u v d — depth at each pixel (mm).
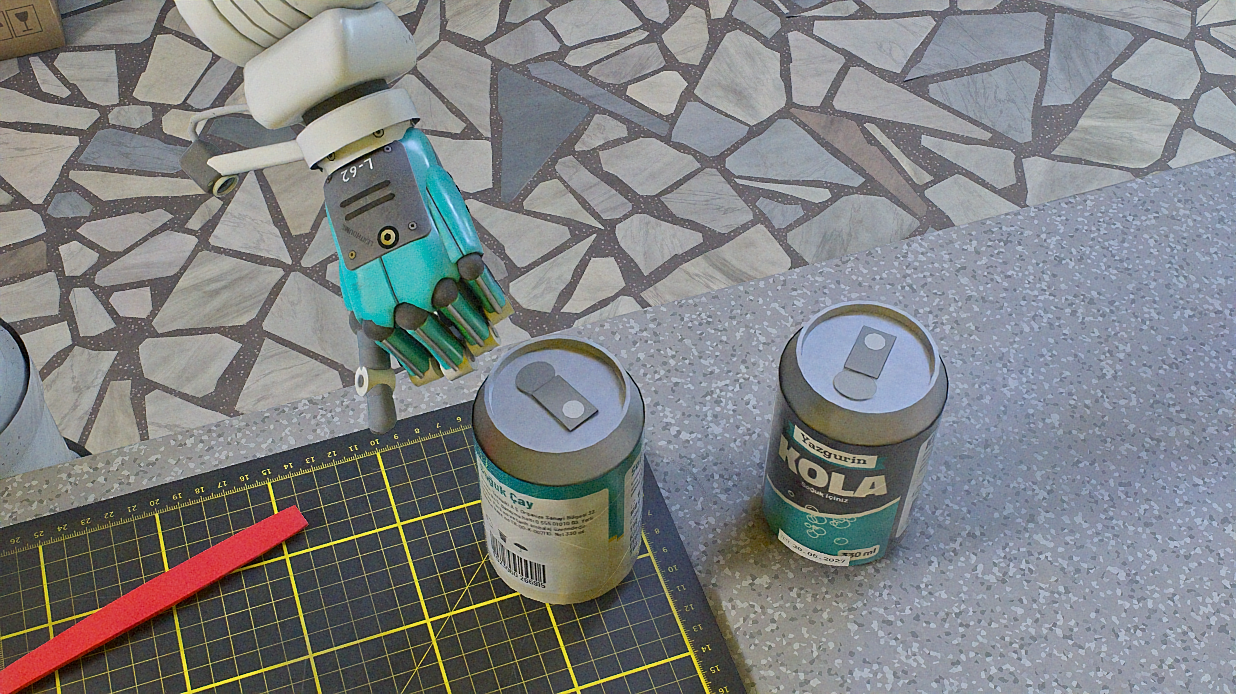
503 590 663
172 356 1804
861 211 1950
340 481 697
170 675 638
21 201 1956
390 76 561
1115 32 2161
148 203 1955
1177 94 2083
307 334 1824
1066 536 684
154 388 1776
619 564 640
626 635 650
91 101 2069
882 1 2201
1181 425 721
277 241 1915
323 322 1836
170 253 1902
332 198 550
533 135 2032
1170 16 2182
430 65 2115
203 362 1798
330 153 547
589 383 592
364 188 545
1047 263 783
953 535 684
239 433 717
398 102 550
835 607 662
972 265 782
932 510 692
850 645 651
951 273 779
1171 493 698
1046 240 792
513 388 591
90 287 1869
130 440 1730
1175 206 807
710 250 1910
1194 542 682
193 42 2143
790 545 664
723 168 1997
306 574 668
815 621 658
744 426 720
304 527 678
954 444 714
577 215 1944
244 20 543
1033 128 2044
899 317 615
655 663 642
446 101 2073
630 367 741
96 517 685
